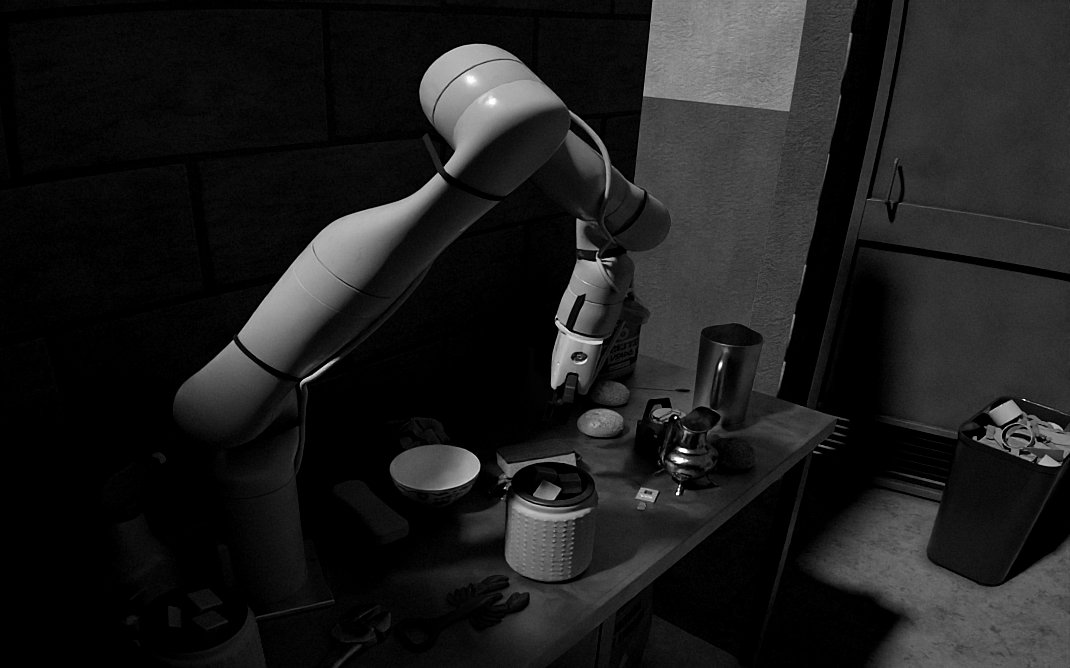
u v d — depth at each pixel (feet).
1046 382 7.440
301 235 3.622
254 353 2.373
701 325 10.233
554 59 4.467
